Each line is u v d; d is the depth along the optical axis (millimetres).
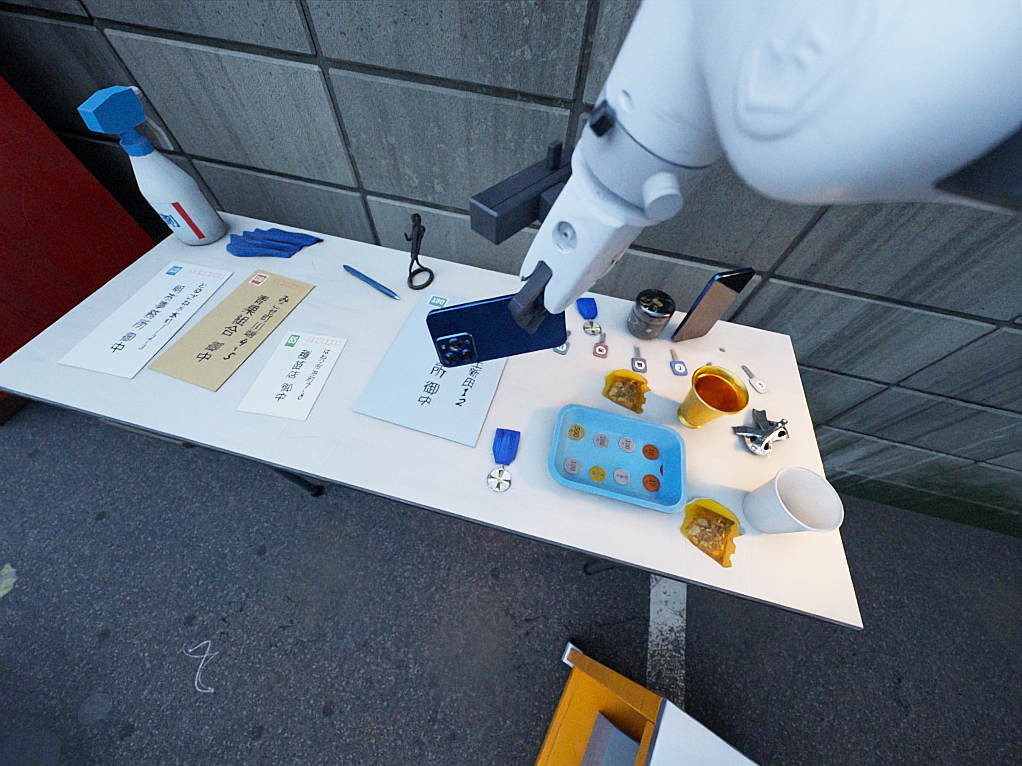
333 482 448
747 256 613
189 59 572
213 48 554
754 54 101
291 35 511
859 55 81
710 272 654
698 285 683
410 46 488
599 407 527
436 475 456
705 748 366
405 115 562
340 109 581
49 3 555
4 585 926
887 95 80
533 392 534
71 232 702
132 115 531
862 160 90
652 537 431
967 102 78
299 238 687
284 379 519
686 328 577
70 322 552
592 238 219
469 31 459
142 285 603
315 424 485
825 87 87
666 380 562
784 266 612
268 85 575
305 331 571
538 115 518
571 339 597
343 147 632
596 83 471
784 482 436
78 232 711
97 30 573
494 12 439
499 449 475
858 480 1113
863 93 82
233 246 649
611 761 589
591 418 499
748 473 485
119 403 484
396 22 470
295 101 586
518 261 741
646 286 714
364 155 634
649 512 448
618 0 405
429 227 726
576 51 450
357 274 639
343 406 502
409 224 732
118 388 496
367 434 481
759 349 611
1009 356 645
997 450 852
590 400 533
